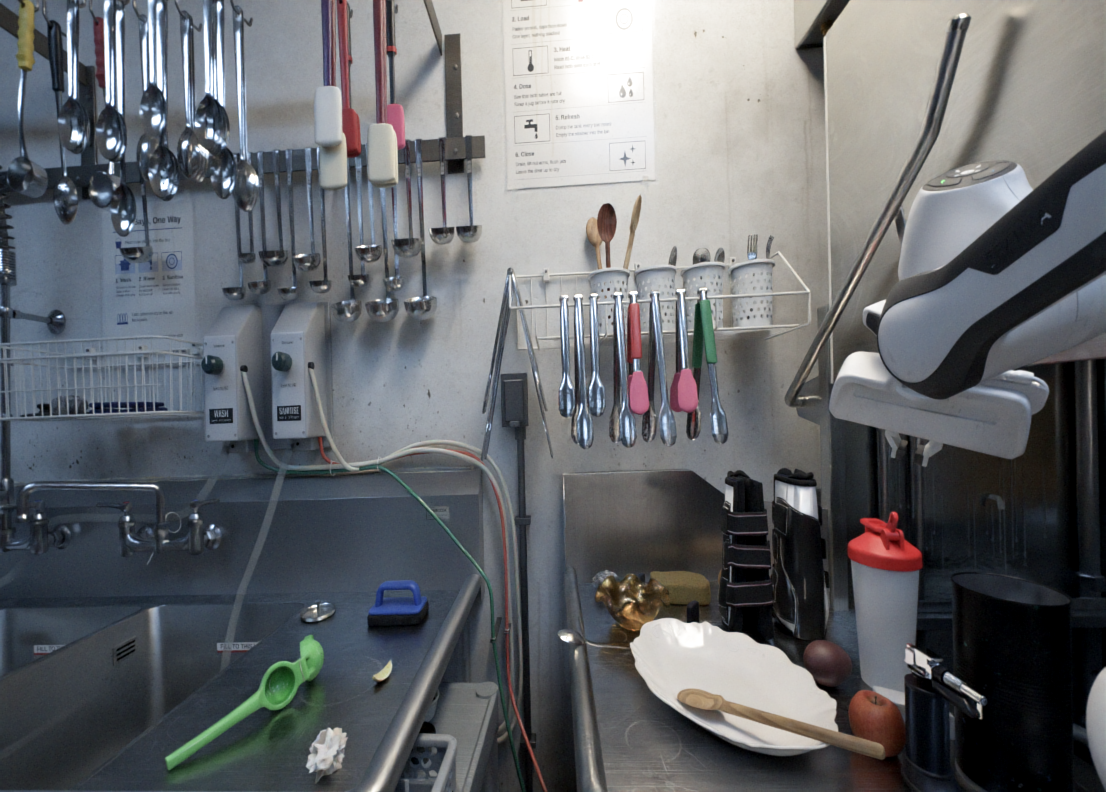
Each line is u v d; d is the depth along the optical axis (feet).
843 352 3.091
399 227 4.160
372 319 3.952
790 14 3.960
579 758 1.788
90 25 4.310
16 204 4.363
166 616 3.838
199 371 4.273
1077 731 2.499
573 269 4.076
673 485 3.904
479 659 4.145
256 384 4.100
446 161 4.133
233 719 2.175
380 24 3.070
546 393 4.096
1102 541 3.185
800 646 2.782
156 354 4.249
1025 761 1.599
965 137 2.151
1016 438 1.629
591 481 3.942
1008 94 1.946
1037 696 1.581
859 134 2.879
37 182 3.234
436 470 4.130
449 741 2.195
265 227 4.121
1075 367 3.200
